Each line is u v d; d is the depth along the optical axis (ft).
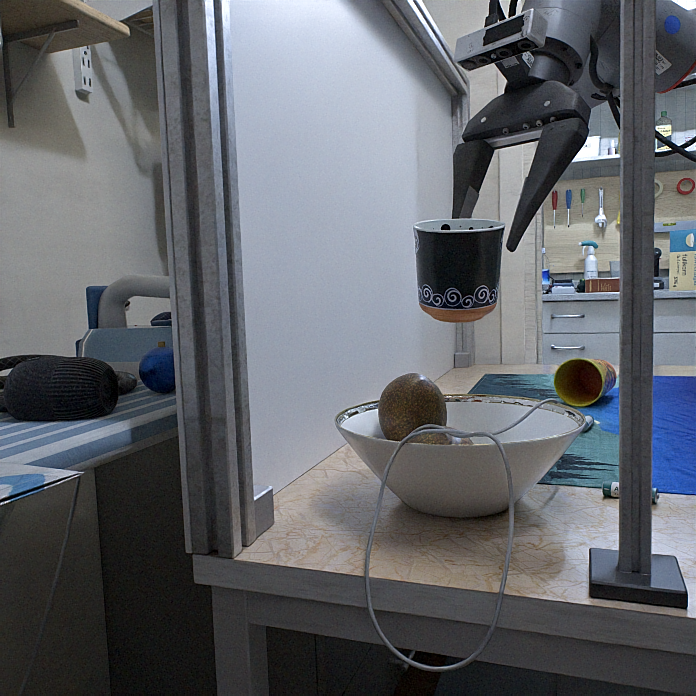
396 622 1.624
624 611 1.404
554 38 2.053
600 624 1.423
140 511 3.790
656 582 1.435
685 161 10.785
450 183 5.206
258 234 2.145
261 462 2.162
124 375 2.461
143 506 3.779
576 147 1.933
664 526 1.850
